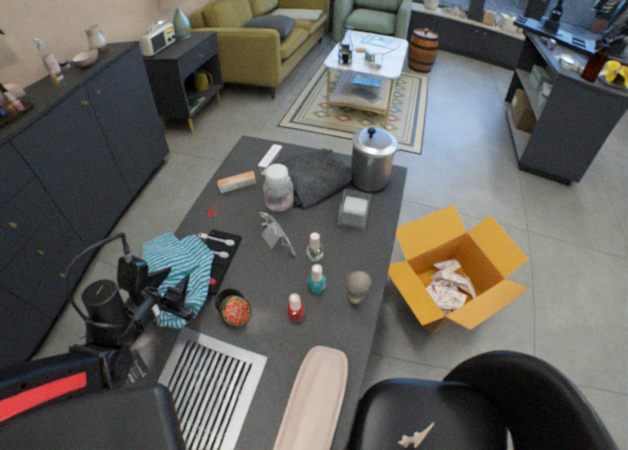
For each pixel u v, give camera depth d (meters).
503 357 0.677
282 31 2.196
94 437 0.120
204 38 1.931
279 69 2.266
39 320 1.145
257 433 0.497
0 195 0.908
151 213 1.777
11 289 1.001
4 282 0.971
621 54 1.766
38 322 1.140
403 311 1.466
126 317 0.429
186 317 0.501
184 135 2.236
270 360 0.586
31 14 1.089
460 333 1.395
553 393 0.564
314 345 0.608
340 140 2.216
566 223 1.828
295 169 0.868
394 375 1.280
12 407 0.216
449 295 1.438
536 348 1.327
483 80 2.994
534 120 2.166
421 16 3.141
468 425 0.735
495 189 1.984
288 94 2.587
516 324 1.413
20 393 0.222
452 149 2.213
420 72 2.951
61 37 1.223
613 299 1.470
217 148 2.141
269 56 2.162
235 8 2.265
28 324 1.091
